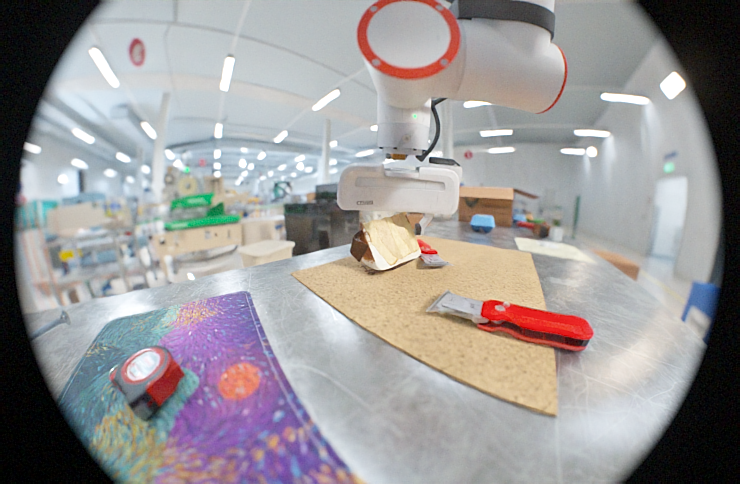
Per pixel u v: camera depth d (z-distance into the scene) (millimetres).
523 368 90
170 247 1344
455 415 72
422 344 136
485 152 11447
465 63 94
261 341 130
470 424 64
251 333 137
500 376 90
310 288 236
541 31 54
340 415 78
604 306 122
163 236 1274
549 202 4843
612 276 185
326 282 257
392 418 76
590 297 151
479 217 679
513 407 66
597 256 307
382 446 59
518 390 75
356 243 272
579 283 195
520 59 77
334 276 279
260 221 1905
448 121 4589
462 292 221
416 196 270
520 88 96
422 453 53
